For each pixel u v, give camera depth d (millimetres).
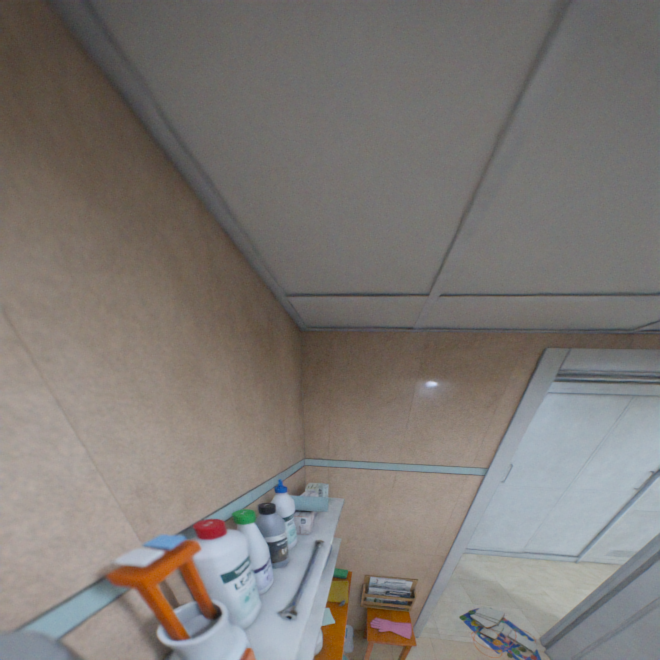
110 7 169
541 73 188
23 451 182
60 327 193
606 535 2617
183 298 308
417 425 905
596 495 2363
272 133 240
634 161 251
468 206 312
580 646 1463
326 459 1027
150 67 197
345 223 347
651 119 217
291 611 419
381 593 1443
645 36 171
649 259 394
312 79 201
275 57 189
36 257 175
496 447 922
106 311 224
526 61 186
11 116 156
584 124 222
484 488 1014
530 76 194
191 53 189
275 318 579
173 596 358
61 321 193
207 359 365
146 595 191
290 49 185
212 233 343
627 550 2706
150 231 255
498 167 258
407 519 1168
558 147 241
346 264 439
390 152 253
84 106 191
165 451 310
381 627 1416
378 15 167
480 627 1821
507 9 163
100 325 221
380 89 205
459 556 1256
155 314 273
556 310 579
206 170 279
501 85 200
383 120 226
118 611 274
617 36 172
